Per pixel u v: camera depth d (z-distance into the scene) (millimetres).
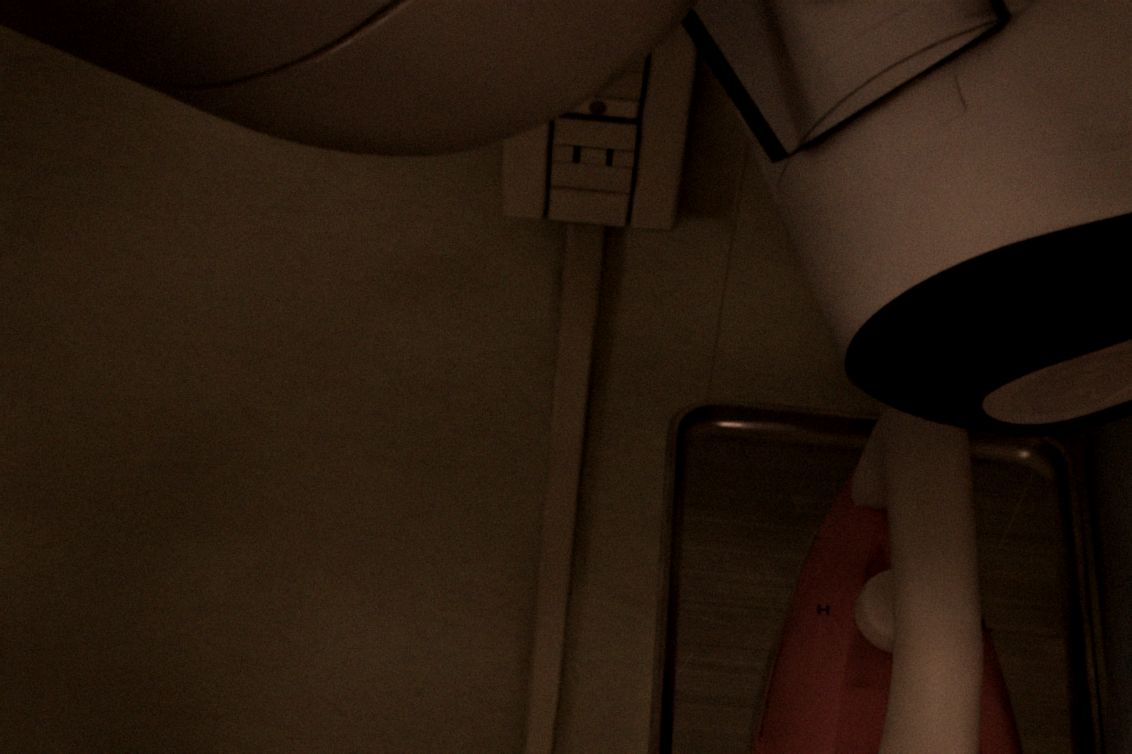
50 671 1198
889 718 703
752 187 901
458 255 943
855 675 766
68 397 1029
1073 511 886
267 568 1116
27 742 1253
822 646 779
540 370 993
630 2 307
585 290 940
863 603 775
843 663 769
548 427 1021
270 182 918
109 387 1022
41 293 977
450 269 949
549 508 1051
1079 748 828
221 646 1169
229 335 990
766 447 915
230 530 1095
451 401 1012
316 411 1024
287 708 1208
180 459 1057
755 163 891
